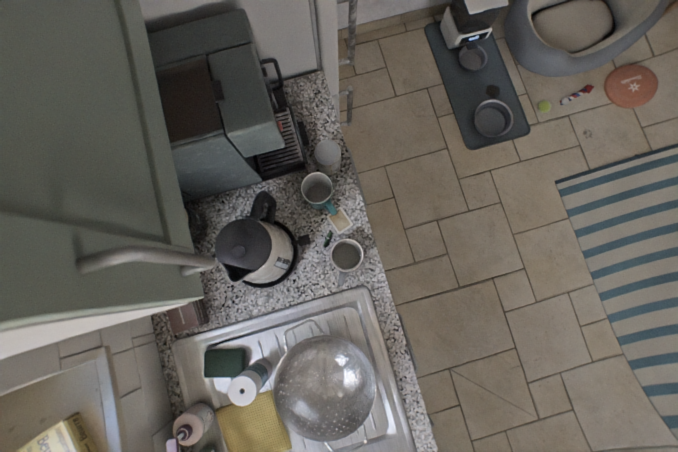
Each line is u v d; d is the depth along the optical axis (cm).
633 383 180.4
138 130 40.6
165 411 91.4
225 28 73.5
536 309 185.6
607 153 197.4
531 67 196.9
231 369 93.1
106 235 28.1
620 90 199.8
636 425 177.9
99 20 38.7
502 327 184.4
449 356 182.5
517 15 190.6
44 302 20.6
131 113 39.9
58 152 26.3
